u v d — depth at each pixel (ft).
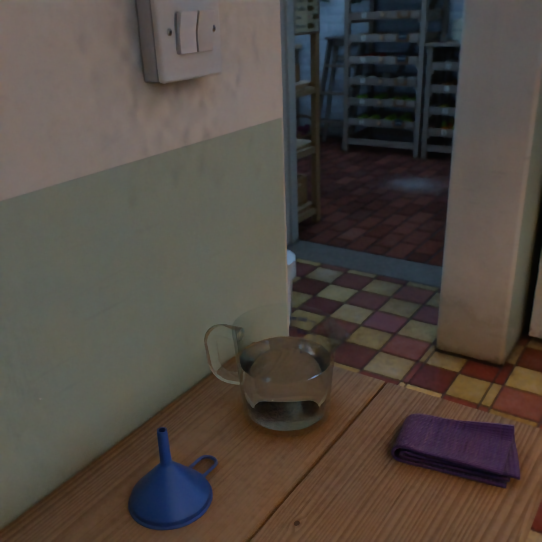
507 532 1.662
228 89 2.203
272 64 2.392
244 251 2.483
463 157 6.839
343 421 2.126
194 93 2.062
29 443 1.778
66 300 1.787
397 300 9.265
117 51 1.763
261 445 2.027
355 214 13.035
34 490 1.828
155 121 1.940
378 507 1.761
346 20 16.993
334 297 9.440
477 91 6.511
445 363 7.628
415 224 12.315
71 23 1.621
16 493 1.775
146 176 1.952
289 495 1.822
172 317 2.194
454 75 17.591
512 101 6.356
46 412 1.807
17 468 1.761
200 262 2.263
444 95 17.779
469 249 7.178
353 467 1.915
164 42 1.789
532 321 7.833
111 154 1.820
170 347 2.218
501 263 7.026
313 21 10.939
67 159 1.695
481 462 1.834
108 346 1.962
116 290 1.942
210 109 2.144
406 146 17.341
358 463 1.931
